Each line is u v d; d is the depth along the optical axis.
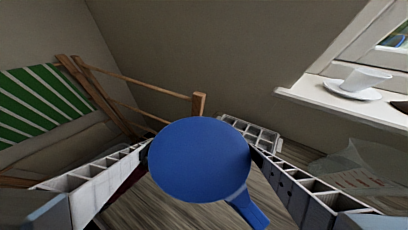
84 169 0.067
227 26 0.302
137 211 0.264
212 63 0.395
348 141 0.340
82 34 0.555
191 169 0.099
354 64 0.371
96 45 0.615
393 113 0.271
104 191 0.064
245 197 0.094
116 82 0.800
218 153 0.108
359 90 0.308
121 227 0.244
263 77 0.341
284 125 0.414
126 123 0.915
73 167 0.920
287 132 0.427
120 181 0.077
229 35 0.314
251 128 0.448
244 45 0.312
